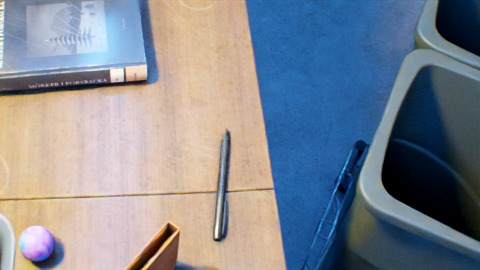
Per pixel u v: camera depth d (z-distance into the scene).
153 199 0.750
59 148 0.774
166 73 0.846
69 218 0.728
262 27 2.114
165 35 0.879
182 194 0.758
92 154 0.774
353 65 2.066
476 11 1.210
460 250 0.815
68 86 0.822
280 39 2.094
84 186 0.751
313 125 1.931
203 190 0.763
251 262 0.721
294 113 1.948
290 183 1.822
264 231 0.742
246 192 0.766
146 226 0.732
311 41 2.102
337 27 2.145
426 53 0.964
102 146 0.781
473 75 0.951
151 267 0.618
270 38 2.092
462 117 1.018
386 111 0.901
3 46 0.810
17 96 0.807
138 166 0.771
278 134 1.904
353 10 2.192
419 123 1.066
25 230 0.685
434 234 0.811
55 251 0.706
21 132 0.780
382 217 0.830
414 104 1.034
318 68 2.046
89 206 0.738
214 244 0.728
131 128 0.798
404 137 1.106
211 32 0.889
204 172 0.775
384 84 2.038
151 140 0.791
